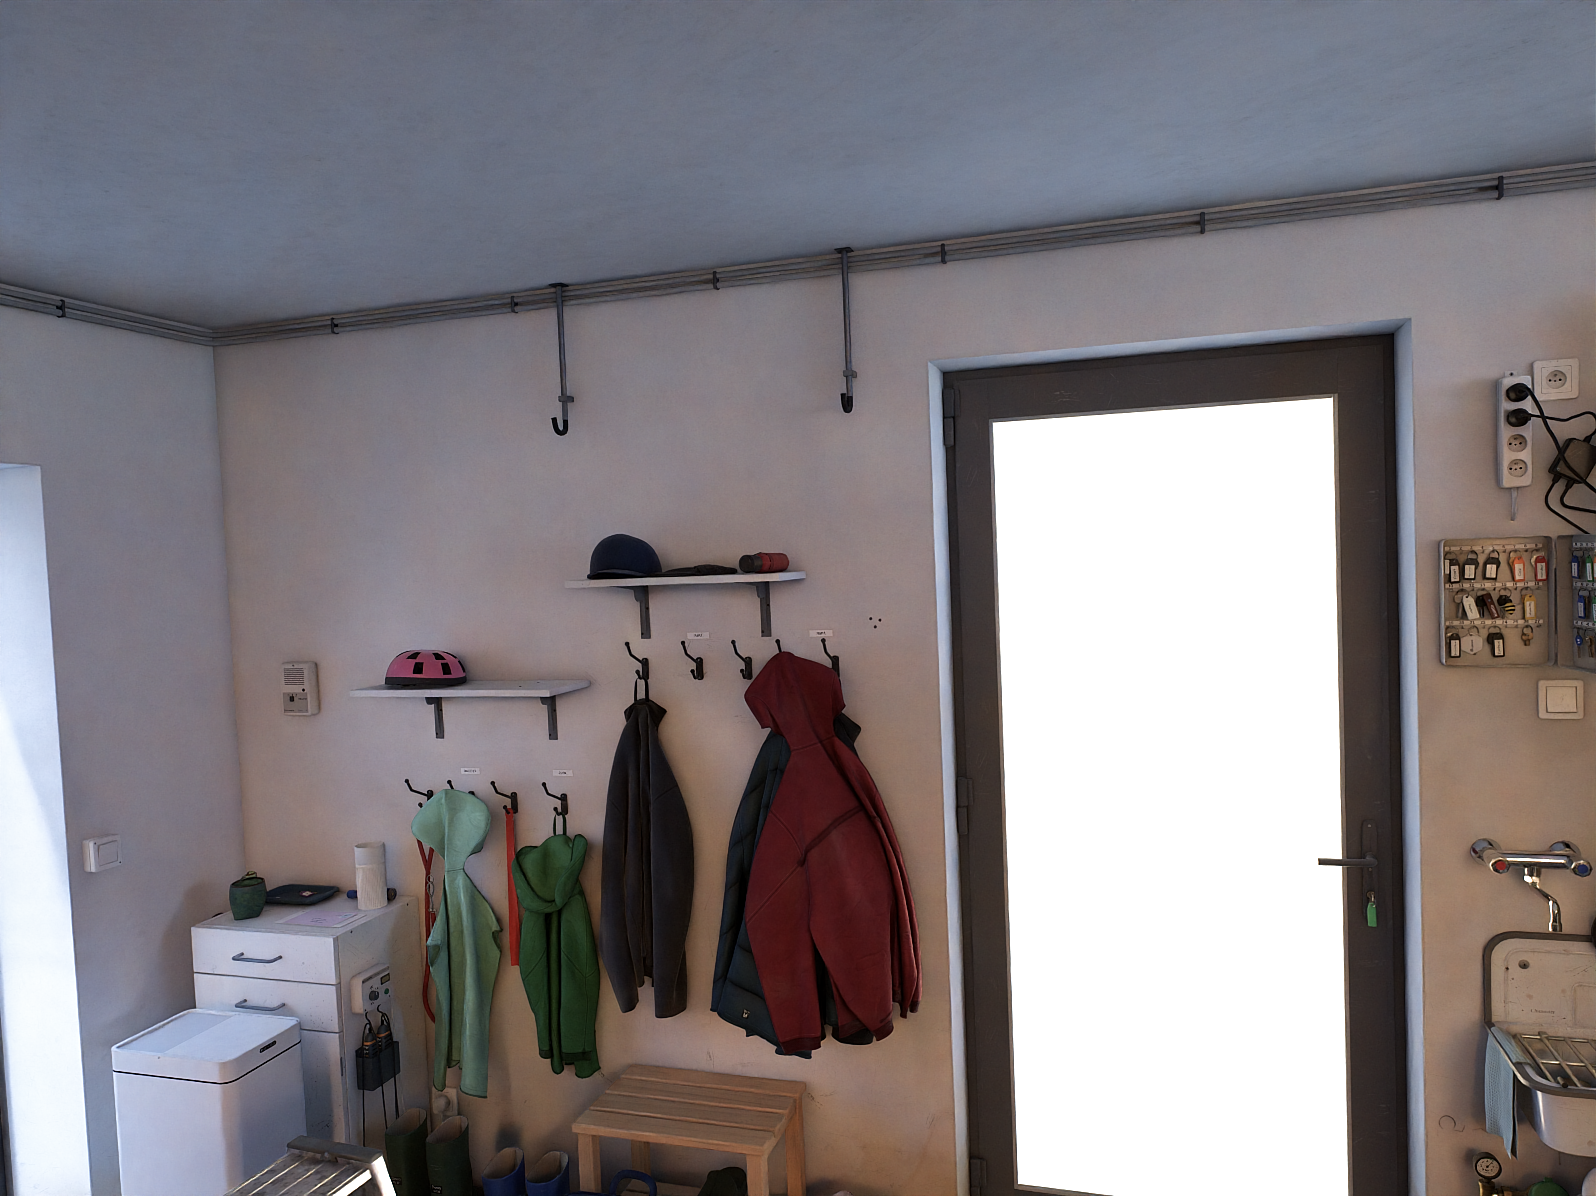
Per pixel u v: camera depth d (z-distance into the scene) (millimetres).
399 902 3290
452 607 3256
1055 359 2864
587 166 2160
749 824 2912
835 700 2817
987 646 2997
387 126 1925
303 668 3379
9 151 1968
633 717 3053
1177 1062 2927
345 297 3113
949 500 3015
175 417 3319
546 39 1629
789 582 2950
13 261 2638
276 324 3383
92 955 3020
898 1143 2947
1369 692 2729
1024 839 3013
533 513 3162
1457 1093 2549
